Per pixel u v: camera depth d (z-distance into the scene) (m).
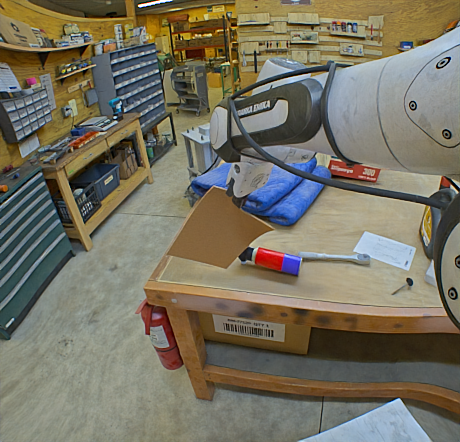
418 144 0.197
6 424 1.506
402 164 0.233
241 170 0.607
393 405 0.619
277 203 1.310
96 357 1.827
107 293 2.312
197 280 1.051
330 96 0.256
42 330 1.995
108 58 3.201
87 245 2.760
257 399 1.563
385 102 0.209
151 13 14.442
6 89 2.218
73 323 2.068
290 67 0.446
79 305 2.218
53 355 1.813
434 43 0.180
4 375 1.707
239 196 0.659
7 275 1.871
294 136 0.285
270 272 1.056
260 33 4.162
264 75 0.471
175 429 1.425
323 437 0.583
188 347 1.274
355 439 0.571
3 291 1.853
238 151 0.408
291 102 0.278
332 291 0.964
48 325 2.041
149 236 2.909
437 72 0.164
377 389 1.189
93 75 3.357
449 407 1.153
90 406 1.517
